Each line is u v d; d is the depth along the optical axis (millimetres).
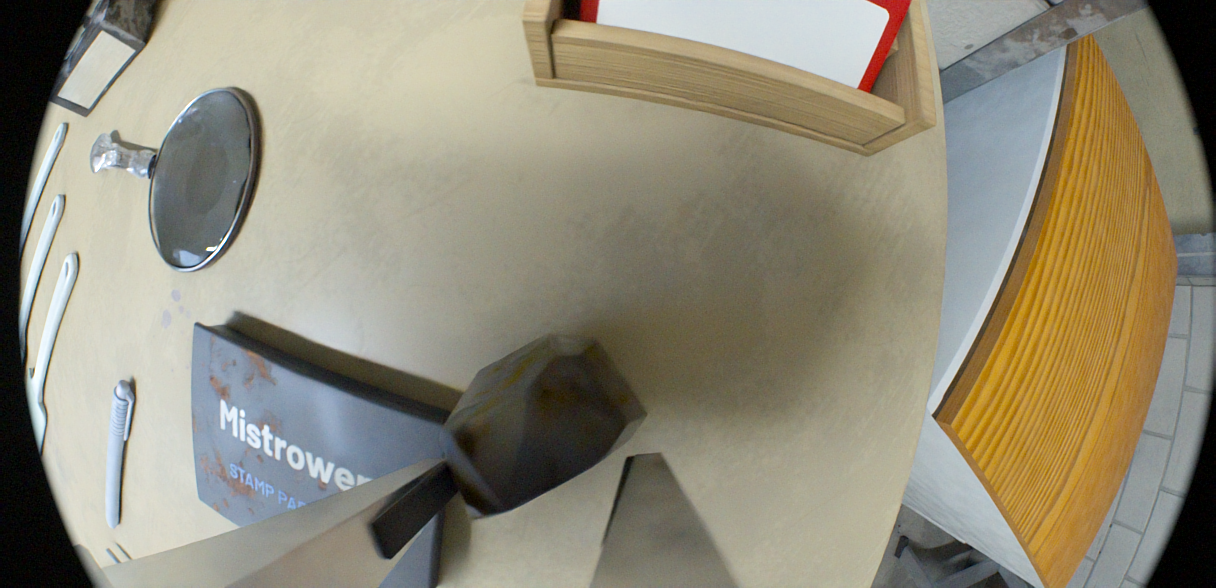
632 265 134
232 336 113
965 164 451
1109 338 301
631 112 133
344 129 125
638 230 134
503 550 131
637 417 99
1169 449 417
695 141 135
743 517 138
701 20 110
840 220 139
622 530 55
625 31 101
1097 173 298
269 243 123
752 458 138
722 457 137
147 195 115
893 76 113
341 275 126
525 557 132
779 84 107
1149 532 388
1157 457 457
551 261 132
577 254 132
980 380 275
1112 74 313
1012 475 283
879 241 141
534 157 131
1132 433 319
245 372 107
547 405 78
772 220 137
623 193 133
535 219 131
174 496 117
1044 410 286
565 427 77
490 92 130
